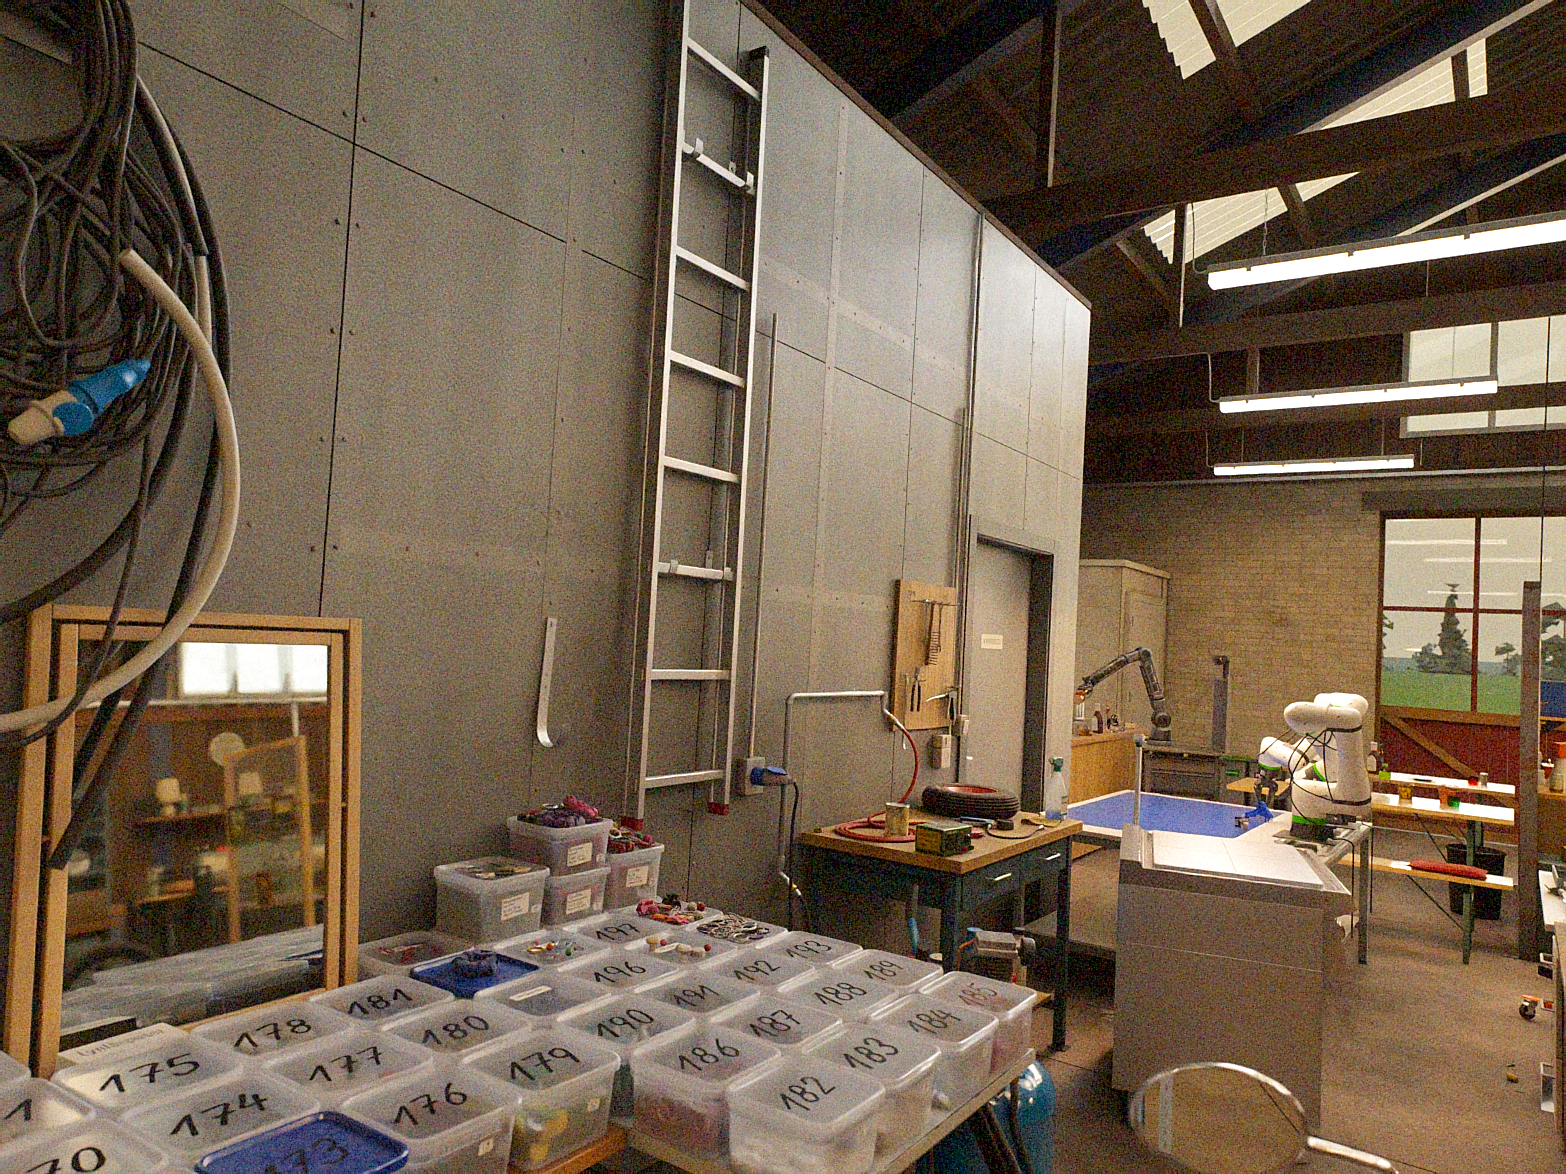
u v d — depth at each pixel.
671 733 3.077
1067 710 5.848
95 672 1.677
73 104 1.792
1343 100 6.982
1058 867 4.082
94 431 1.706
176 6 1.925
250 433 2.040
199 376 1.961
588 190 2.764
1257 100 7.201
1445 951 5.993
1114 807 5.658
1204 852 3.796
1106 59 6.506
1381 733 10.504
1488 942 6.262
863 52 5.862
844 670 3.875
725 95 3.233
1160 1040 3.465
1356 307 6.851
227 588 2.009
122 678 1.748
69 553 1.794
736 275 3.294
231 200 2.006
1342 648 10.440
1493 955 5.979
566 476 2.715
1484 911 6.845
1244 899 3.413
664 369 2.922
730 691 3.190
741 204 3.308
